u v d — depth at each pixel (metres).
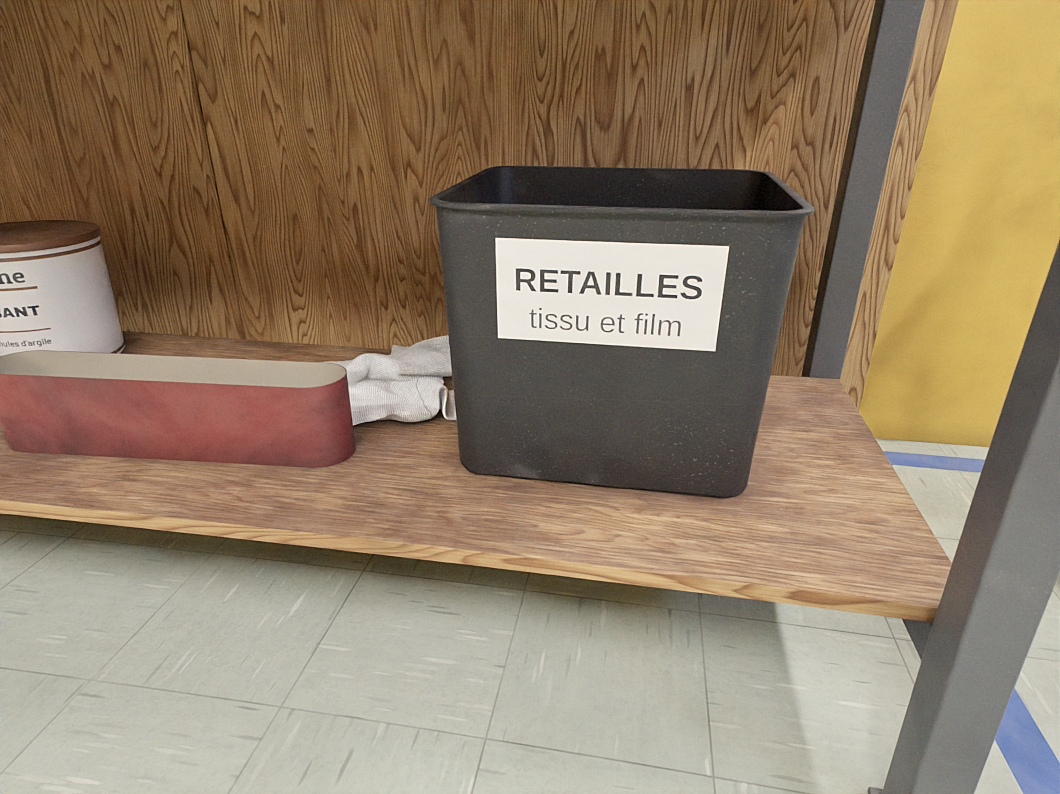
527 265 0.645
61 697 0.768
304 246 1.196
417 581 0.935
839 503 0.717
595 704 0.752
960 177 1.107
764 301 0.622
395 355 1.025
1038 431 0.445
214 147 1.152
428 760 0.692
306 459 0.778
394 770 0.682
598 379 0.685
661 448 0.707
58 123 1.185
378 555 0.986
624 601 0.899
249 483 0.752
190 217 1.212
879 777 0.679
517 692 0.767
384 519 0.690
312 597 0.907
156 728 0.729
